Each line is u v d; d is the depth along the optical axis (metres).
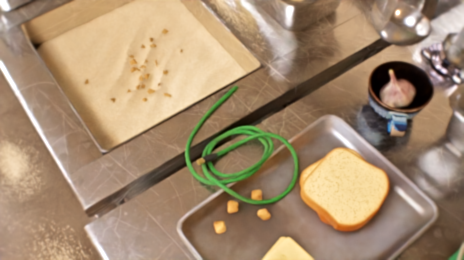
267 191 0.823
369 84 0.856
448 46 0.672
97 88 1.042
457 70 0.921
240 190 0.821
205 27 1.099
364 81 0.937
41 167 1.898
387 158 0.853
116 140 0.966
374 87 0.903
